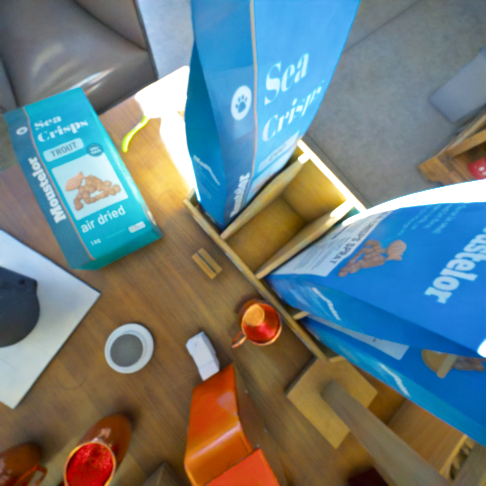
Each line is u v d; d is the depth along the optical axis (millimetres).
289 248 412
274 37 145
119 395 448
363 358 279
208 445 274
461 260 146
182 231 519
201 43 117
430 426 436
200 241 519
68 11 836
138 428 442
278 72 169
